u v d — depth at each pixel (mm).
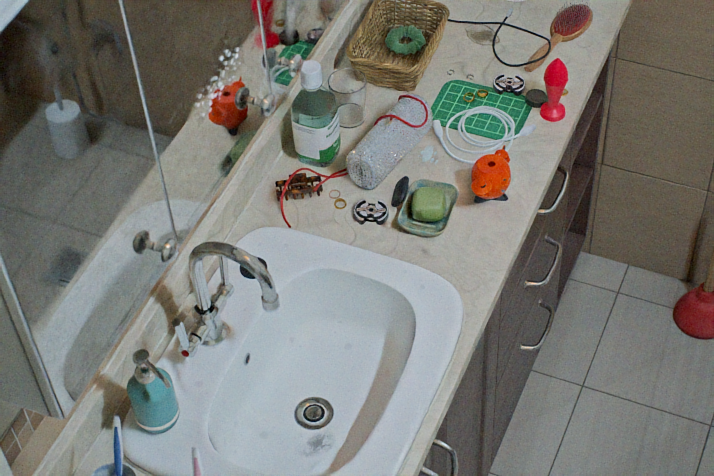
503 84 2533
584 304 3271
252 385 2208
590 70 2569
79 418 1998
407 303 2194
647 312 3247
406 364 2101
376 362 2265
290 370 2263
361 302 2269
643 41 2814
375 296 2245
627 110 2973
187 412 2054
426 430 2040
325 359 2278
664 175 3073
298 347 2290
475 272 2245
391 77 2520
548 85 2419
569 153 2681
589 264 3356
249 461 2145
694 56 2789
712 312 3147
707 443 2994
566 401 3085
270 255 2260
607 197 3201
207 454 2002
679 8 2715
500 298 2404
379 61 2601
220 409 2107
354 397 2225
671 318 3232
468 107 2511
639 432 3021
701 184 3047
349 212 2348
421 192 2308
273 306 2001
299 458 2150
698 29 2734
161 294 2152
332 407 2213
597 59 2589
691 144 2970
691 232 3174
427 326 2146
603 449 2995
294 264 2245
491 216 2328
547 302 2965
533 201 2347
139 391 1958
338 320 2305
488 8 2706
